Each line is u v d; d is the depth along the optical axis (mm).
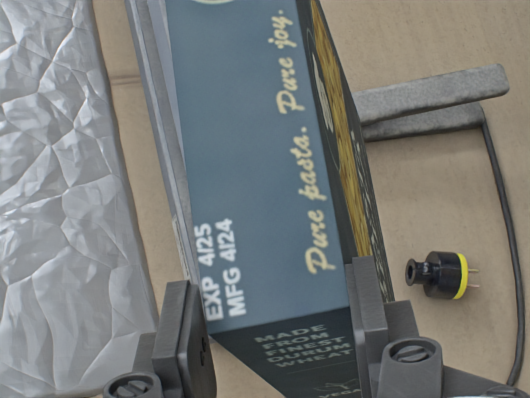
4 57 789
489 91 823
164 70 763
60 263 749
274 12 279
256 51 276
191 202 266
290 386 324
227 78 275
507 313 842
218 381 758
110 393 217
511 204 878
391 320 238
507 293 849
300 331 263
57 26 812
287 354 284
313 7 338
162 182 797
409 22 911
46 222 757
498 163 888
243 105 272
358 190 360
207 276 258
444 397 206
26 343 723
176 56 280
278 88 271
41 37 804
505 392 201
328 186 260
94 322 743
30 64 794
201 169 268
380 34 898
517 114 911
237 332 255
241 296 255
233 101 273
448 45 914
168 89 759
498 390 202
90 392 728
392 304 245
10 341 721
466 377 212
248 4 281
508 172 888
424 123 859
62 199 766
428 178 863
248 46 277
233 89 274
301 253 255
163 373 222
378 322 222
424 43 908
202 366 245
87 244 760
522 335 832
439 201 859
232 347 268
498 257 857
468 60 915
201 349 247
